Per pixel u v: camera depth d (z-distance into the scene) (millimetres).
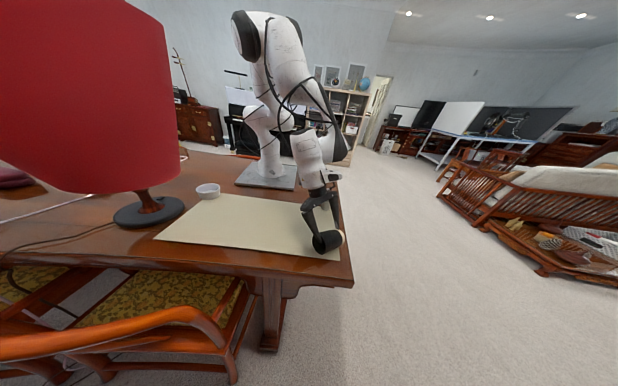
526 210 2028
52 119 323
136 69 355
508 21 2899
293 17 2635
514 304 1368
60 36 284
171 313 384
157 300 677
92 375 831
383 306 1177
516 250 1807
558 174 1730
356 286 1267
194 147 3332
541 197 1883
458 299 1315
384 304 1189
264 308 694
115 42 321
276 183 893
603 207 1911
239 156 1247
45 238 506
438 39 3600
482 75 4294
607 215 1962
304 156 429
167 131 460
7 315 510
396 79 4375
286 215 688
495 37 3428
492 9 2605
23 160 360
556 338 1228
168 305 666
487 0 2426
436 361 992
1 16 259
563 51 4026
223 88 3217
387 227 1933
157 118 421
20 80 288
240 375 841
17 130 322
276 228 615
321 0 2517
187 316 389
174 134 493
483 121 4310
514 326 1232
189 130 3375
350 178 3045
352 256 1501
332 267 514
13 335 355
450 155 4955
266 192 840
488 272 1587
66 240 504
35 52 280
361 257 1506
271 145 843
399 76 4339
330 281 489
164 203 635
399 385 891
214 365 780
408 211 2303
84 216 581
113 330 357
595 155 3369
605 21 3006
